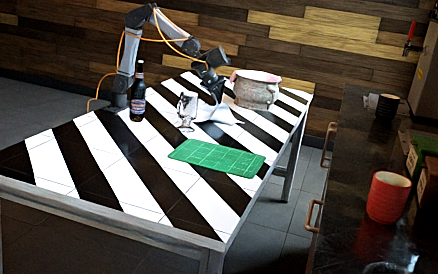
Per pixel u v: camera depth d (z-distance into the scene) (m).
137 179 1.307
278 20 3.724
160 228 1.105
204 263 1.107
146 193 1.234
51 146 1.446
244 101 2.164
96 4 4.177
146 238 1.141
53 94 4.402
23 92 4.337
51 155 1.382
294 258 2.311
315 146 3.934
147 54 4.168
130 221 1.129
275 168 2.817
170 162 1.451
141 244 2.249
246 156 1.579
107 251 2.159
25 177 1.229
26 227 2.258
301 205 2.879
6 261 1.995
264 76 2.272
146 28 4.105
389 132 1.472
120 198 1.189
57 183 1.221
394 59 3.544
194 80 2.578
